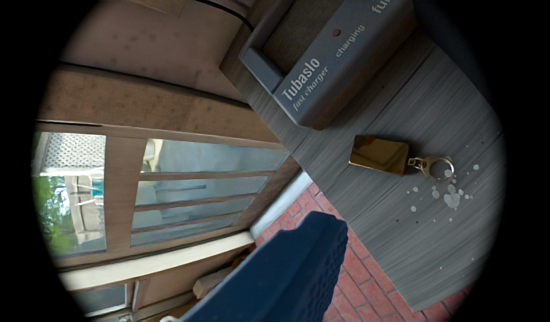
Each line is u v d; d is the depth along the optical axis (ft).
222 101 1.322
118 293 3.676
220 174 2.574
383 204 0.536
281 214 4.196
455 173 0.405
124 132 1.404
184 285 5.113
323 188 0.677
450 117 0.411
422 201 0.461
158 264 3.086
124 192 1.850
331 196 0.655
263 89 0.884
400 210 0.502
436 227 0.431
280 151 3.046
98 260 2.437
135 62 0.873
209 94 1.293
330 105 0.563
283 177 3.686
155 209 2.359
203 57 1.069
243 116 1.502
